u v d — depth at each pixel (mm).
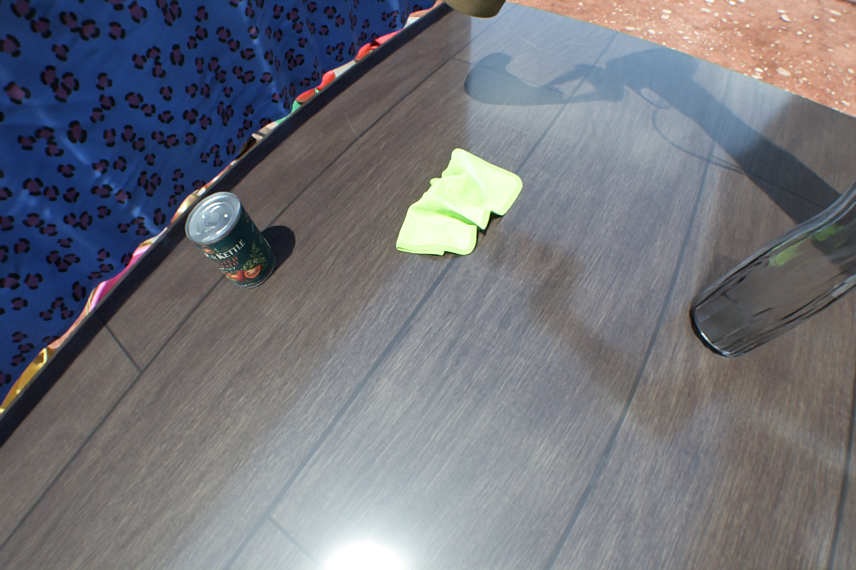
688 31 2165
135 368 394
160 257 469
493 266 413
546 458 317
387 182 485
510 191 459
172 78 399
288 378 374
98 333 422
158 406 370
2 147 290
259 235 400
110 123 370
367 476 324
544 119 523
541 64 597
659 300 375
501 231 434
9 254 339
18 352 392
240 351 393
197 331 409
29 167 319
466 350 372
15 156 304
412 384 361
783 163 453
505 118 530
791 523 261
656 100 534
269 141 557
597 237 419
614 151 483
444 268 417
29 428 368
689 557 262
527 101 547
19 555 301
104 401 377
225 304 423
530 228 432
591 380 345
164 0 351
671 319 364
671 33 2161
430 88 581
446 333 382
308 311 408
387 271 422
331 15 558
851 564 239
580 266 403
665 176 456
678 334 355
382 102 573
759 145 473
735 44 2071
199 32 409
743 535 263
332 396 362
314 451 338
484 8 374
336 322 399
